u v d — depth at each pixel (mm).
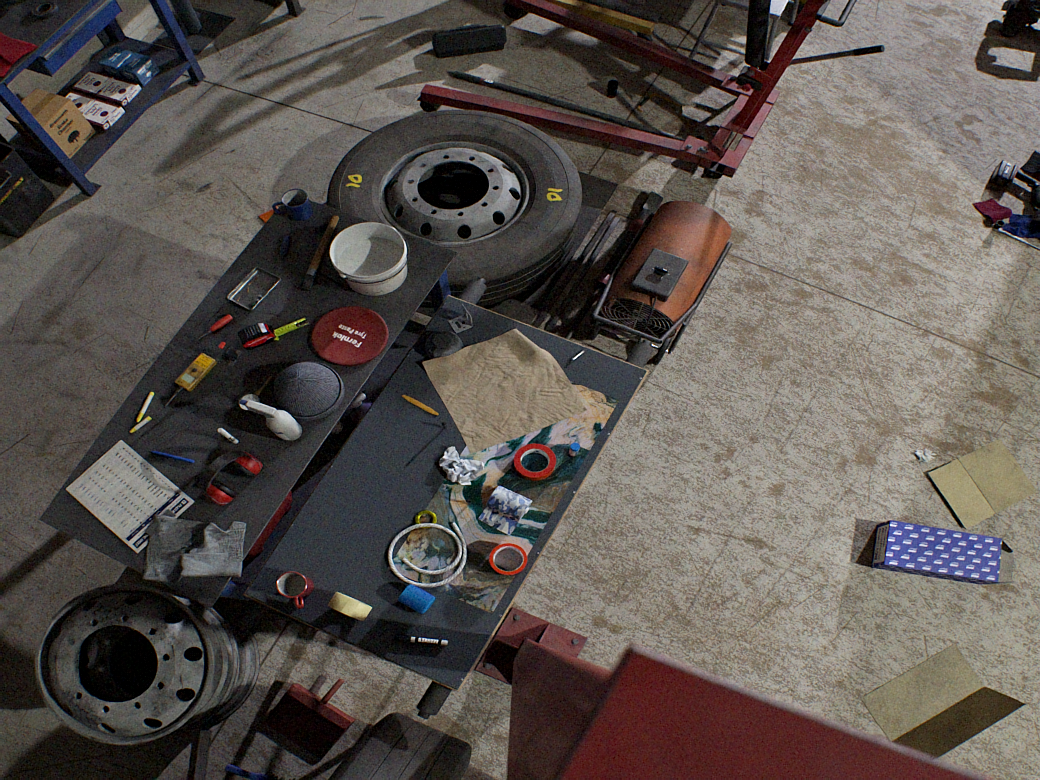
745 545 3115
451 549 2291
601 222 3614
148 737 2383
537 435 2409
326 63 3951
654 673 229
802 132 3814
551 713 440
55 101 3330
